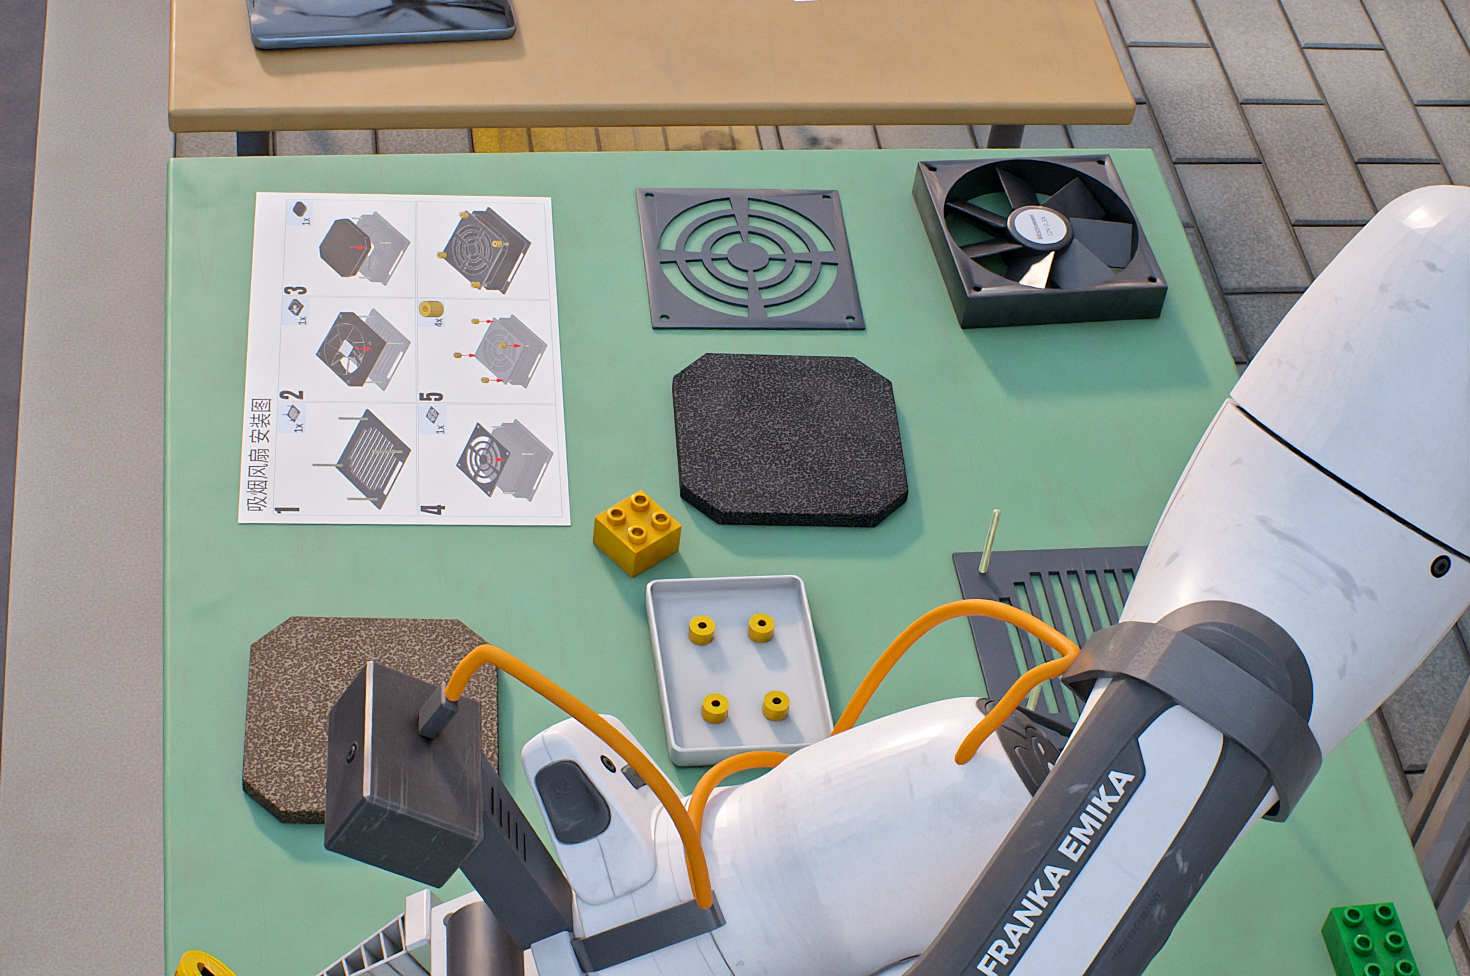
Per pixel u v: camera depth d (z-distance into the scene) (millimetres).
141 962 2046
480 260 1535
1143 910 862
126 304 2543
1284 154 2894
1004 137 1813
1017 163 1614
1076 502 1453
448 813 919
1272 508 894
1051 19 1757
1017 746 952
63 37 2813
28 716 2196
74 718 2200
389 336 1485
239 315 1485
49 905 2072
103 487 2380
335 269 1518
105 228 2614
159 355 2501
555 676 1332
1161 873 862
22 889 2079
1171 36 3024
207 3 1676
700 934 956
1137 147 2875
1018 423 1491
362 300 1502
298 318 1487
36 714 2198
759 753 1014
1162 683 864
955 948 872
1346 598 885
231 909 1217
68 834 2120
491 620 1353
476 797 932
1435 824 1465
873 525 1423
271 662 1306
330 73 1639
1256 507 896
